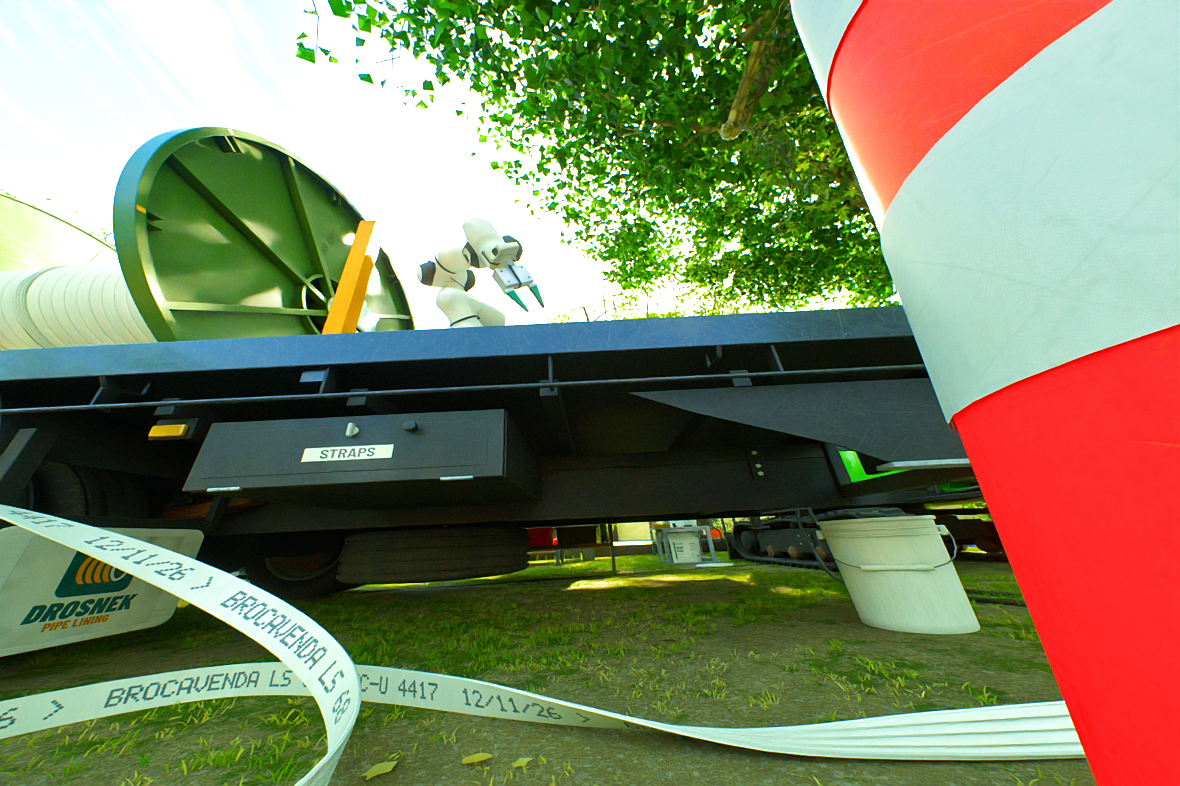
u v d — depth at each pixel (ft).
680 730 1.620
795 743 1.559
